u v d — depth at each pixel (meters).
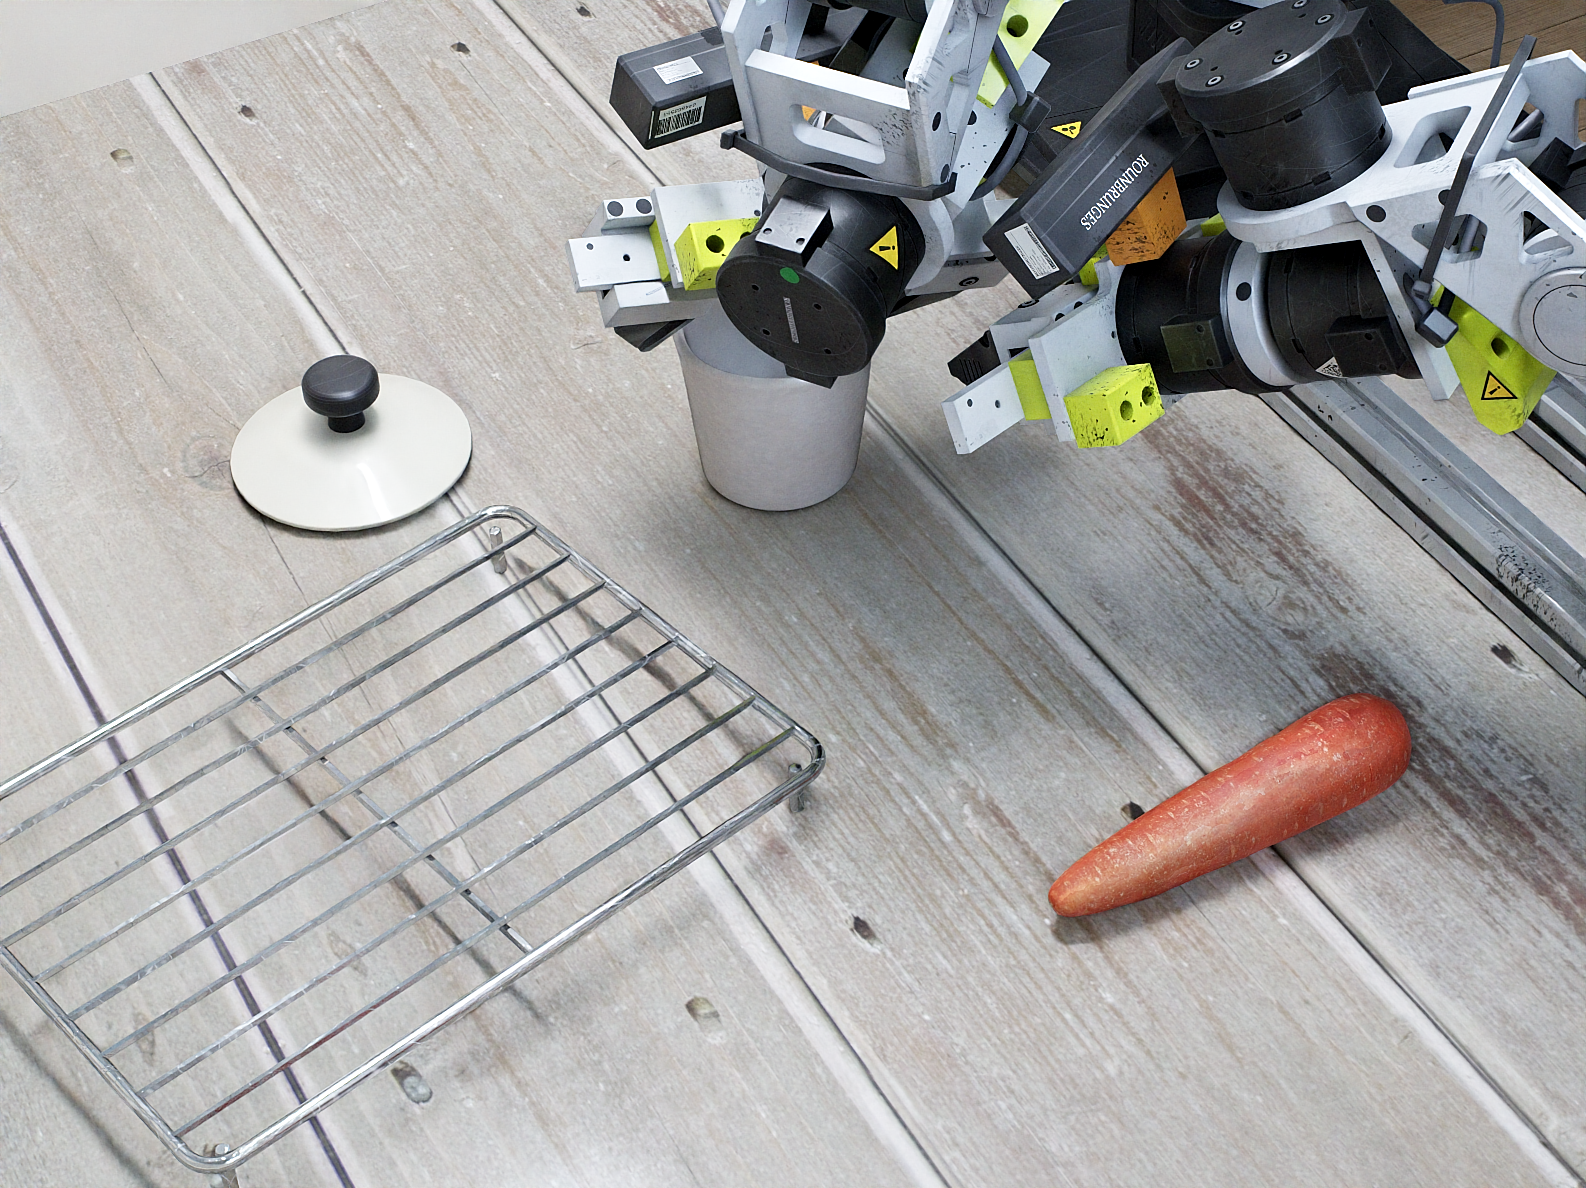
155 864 1.102
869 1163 0.991
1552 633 1.154
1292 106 0.956
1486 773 1.116
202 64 1.518
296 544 1.235
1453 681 1.154
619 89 1.120
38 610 1.210
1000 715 1.147
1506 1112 0.998
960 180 1.019
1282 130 0.960
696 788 1.123
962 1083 1.015
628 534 1.234
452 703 1.162
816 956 1.059
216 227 1.409
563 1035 1.036
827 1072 1.020
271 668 1.180
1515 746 1.126
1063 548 1.219
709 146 1.447
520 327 1.342
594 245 1.127
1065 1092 1.011
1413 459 1.208
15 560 1.233
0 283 1.380
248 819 1.118
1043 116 1.025
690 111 1.115
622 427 1.287
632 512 1.244
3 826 1.119
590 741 1.144
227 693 1.170
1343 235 0.971
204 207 1.422
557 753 1.139
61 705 1.168
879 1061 1.023
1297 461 1.256
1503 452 1.256
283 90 1.497
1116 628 1.182
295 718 1.119
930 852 1.095
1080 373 1.049
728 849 1.099
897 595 1.201
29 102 1.490
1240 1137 0.994
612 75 1.498
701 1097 1.014
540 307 1.353
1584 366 0.948
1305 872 1.082
